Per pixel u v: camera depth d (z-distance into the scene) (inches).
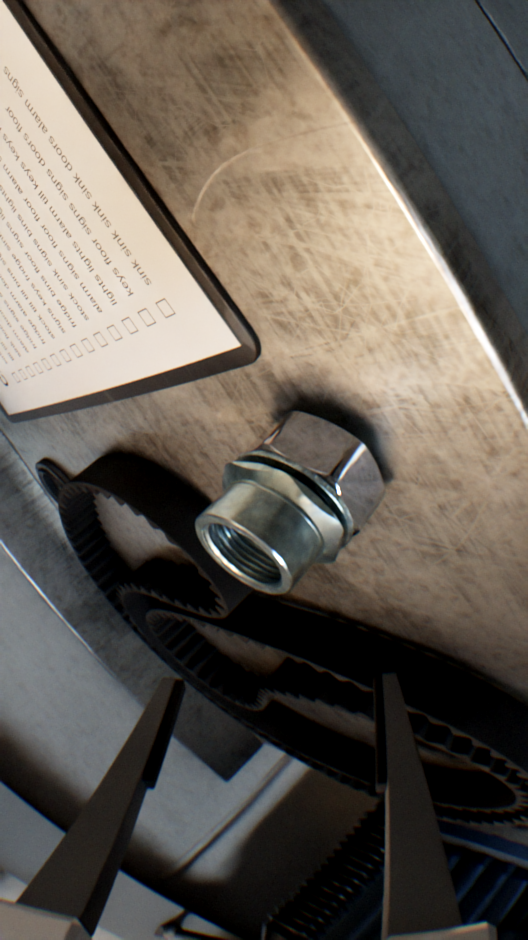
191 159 7.81
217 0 6.68
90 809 2.47
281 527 6.04
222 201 7.65
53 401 13.66
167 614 11.96
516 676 5.99
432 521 6.62
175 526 10.04
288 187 6.81
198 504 10.46
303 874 11.91
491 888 5.89
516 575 5.73
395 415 6.63
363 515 6.43
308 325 7.25
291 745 10.91
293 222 6.92
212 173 7.62
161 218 8.43
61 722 14.07
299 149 6.54
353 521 6.32
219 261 8.06
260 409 8.47
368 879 6.34
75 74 8.96
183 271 8.39
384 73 7.53
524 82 10.23
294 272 7.15
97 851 2.04
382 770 2.47
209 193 7.77
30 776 12.38
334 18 7.51
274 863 12.14
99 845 2.10
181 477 10.98
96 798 2.59
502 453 5.59
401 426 6.60
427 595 7.04
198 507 10.40
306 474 6.48
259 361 8.14
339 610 8.80
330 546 6.16
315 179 6.50
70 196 9.83
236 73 6.83
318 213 6.62
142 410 11.05
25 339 13.40
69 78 8.91
